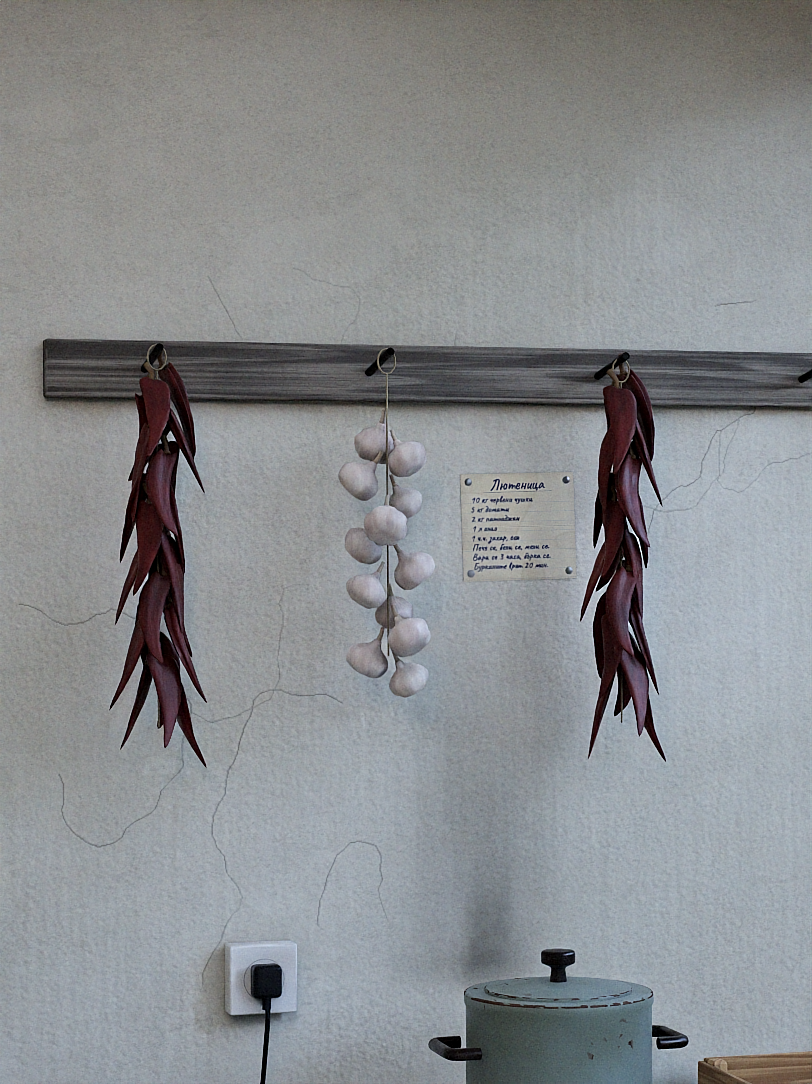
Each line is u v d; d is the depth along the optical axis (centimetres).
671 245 336.0
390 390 323.3
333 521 323.3
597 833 332.0
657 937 334.0
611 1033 293.5
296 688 321.7
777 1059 330.3
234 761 319.5
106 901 315.0
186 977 317.5
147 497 306.0
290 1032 320.9
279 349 319.5
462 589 327.7
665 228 335.8
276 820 320.8
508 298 329.9
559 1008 292.0
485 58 329.6
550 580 330.8
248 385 318.4
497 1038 295.0
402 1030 324.7
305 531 322.3
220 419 319.7
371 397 322.6
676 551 335.5
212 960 318.4
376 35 325.8
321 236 323.5
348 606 323.7
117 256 316.5
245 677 320.0
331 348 321.3
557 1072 292.1
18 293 313.2
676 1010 334.6
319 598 322.7
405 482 325.9
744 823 337.5
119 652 315.9
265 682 320.7
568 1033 292.1
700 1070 327.2
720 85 338.1
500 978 328.3
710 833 336.2
